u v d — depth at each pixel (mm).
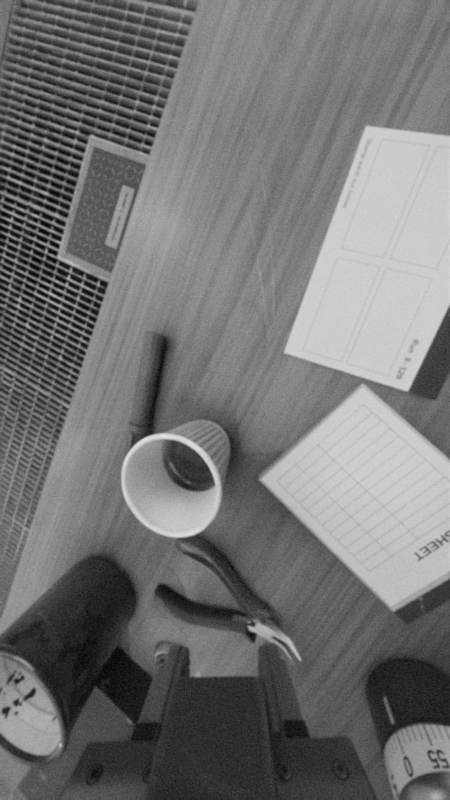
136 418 174
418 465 142
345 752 71
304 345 155
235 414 174
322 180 144
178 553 199
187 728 60
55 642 152
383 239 138
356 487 152
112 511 211
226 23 147
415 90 129
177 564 201
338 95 137
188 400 181
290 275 154
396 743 136
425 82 128
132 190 1077
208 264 166
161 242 172
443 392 142
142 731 82
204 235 164
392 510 148
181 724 61
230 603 193
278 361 162
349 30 133
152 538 204
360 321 146
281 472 162
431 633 159
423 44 126
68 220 1172
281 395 164
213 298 168
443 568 145
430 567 147
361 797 61
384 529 151
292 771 67
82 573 198
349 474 152
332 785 64
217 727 60
